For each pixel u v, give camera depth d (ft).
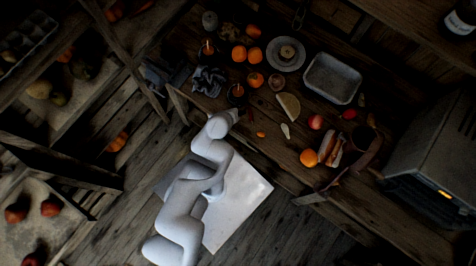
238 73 4.294
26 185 4.037
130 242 6.290
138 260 6.198
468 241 3.737
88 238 6.284
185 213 2.739
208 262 6.237
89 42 4.331
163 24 4.459
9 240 3.839
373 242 5.757
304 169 3.939
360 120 4.162
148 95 5.353
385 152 4.045
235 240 6.377
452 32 2.588
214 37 4.448
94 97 4.097
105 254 6.209
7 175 3.398
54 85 4.122
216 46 4.408
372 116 4.072
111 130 5.243
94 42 4.335
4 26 3.185
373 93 4.282
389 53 3.929
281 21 4.376
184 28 4.470
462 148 3.110
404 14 2.622
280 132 4.070
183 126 7.043
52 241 3.854
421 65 3.765
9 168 3.394
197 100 4.157
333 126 4.120
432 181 3.014
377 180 3.822
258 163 6.107
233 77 4.273
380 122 4.175
